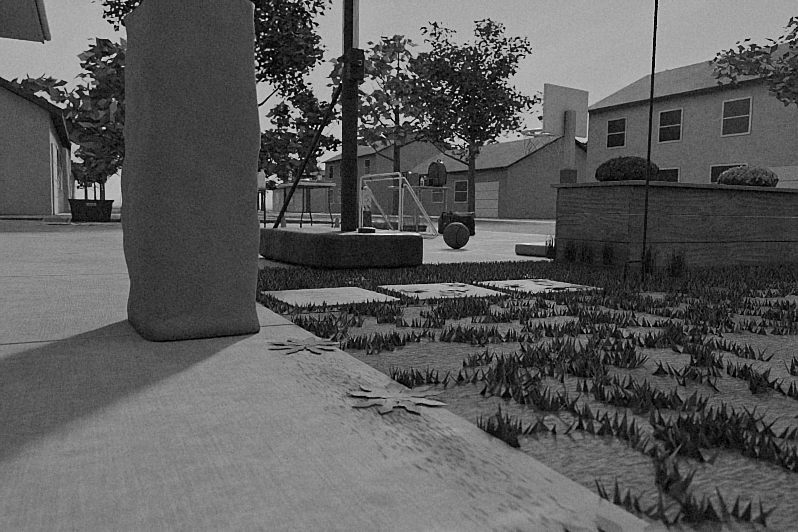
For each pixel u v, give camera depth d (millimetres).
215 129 1409
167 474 709
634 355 1296
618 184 3342
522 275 2923
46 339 1407
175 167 1383
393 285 2498
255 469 727
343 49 3318
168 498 651
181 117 1374
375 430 862
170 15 1352
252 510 628
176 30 1358
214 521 605
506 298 2186
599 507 647
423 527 600
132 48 1502
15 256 3622
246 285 1481
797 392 1060
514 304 1934
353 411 939
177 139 1378
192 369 1169
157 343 1386
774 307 2119
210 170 1413
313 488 680
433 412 944
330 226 11270
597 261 3518
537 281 2738
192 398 992
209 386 1060
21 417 890
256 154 1479
